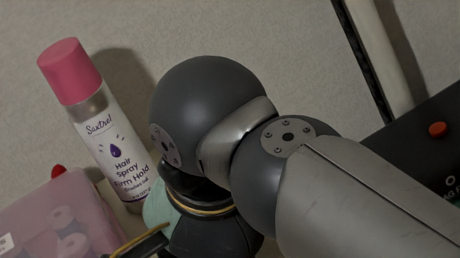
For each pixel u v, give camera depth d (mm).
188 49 1243
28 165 1232
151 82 1244
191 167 628
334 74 1328
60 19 1172
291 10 1269
